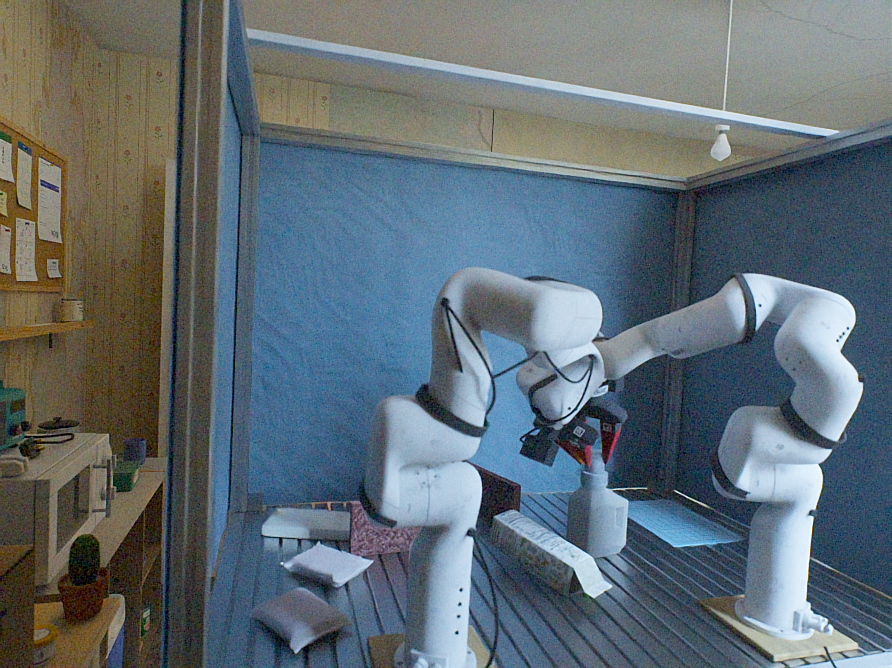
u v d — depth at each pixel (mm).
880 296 1218
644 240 1787
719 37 2289
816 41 2281
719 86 2769
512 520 1224
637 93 2908
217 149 643
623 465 1816
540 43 2418
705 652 947
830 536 1310
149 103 2767
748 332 902
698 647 961
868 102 2873
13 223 1893
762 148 3724
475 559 1280
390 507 781
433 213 1595
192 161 637
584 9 2129
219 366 1123
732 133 3455
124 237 2771
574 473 1765
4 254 1840
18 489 1265
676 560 1300
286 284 1496
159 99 2778
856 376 821
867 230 1252
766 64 2507
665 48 2406
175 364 666
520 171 1638
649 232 1791
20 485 1265
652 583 1183
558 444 1254
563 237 1708
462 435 771
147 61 2754
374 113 3067
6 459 1267
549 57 2547
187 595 671
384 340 1581
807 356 818
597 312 812
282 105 2936
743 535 1473
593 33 2308
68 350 2452
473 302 762
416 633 822
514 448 1708
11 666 887
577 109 3181
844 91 2753
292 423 1522
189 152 636
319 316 1527
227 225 1172
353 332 1552
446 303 749
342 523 1346
